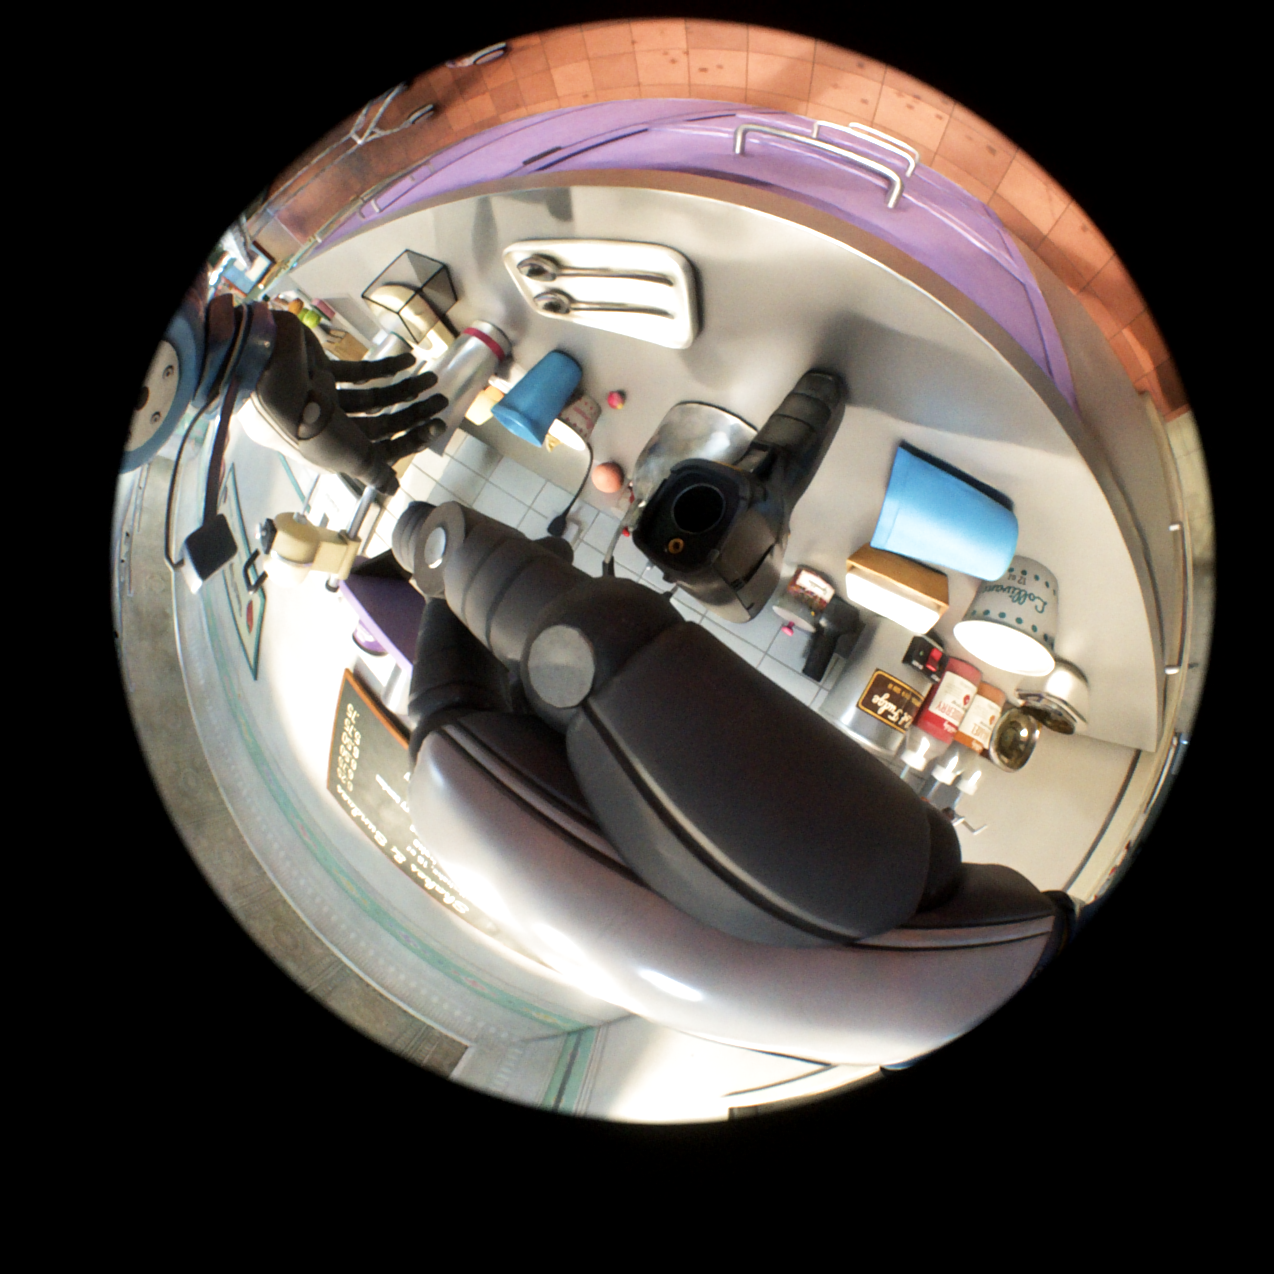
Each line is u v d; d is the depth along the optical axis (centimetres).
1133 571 5.9
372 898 63.8
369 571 58.1
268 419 7.9
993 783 40.3
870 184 11.8
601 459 67.8
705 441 27.3
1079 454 7.0
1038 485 11.1
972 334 8.1
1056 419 7.2
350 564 45.5
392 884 65.2
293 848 61.3
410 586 71.0
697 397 28.5
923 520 16.2
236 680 79.3
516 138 18.3
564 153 13.4
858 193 11.4
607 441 54.6
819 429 15.9
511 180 11.1
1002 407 9.8
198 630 83.2
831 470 26.7
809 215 8.9
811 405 16.2
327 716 73.7
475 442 77.7
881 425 18.0
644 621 5.0
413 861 62.6
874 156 13.5
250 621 80.6
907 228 10.8
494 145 18.7
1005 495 14.0
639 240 13.7
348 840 67.9
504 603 5.6
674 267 13.7
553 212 12.6
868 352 13.7
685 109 16.2
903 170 13.0
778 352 18.0
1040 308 9.2
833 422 17.0
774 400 22.9
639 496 30.5
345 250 17.0
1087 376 9.5
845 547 38.9
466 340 30.5
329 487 68.1
